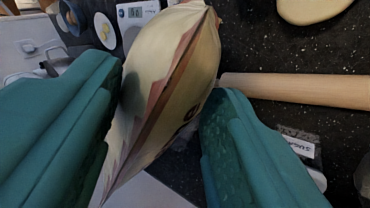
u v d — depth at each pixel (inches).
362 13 8.37
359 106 8.89
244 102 2.16
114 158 2.89
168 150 23.90
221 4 12.23
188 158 21.94
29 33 31.68
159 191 19.06
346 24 8.90
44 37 33.61
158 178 19.97
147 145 2.57
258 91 11.89
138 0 16.89
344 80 9.06
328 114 11.69
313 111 12.19
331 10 7.83
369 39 8.68
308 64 10.88
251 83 12.08
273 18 10.74
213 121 2.50
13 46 30.30
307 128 13.12
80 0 23.37
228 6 12.01
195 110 2.98
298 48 10.76
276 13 10.51
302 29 10.14
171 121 2.46
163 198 18.24
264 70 12.82
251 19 11.54
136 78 2.16
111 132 2.99
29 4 76.10
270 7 10.54
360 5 8.27
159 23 2.27
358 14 8.46
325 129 12.34
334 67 10.15
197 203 16.58
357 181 11.74
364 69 9.38
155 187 19.60
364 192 10.99
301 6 8.40
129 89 2.33
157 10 15.30
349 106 9.19
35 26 32.17
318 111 11.99
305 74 10.53
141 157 2.89
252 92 12.24
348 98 8.92
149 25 2.70
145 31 2.56
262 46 12.01
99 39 25.79
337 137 12.12
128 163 2.46
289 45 10.97
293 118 13.40
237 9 11.75
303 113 12.71
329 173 13.97
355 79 8.83
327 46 9.84
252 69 13.36
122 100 2.55
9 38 29.69
